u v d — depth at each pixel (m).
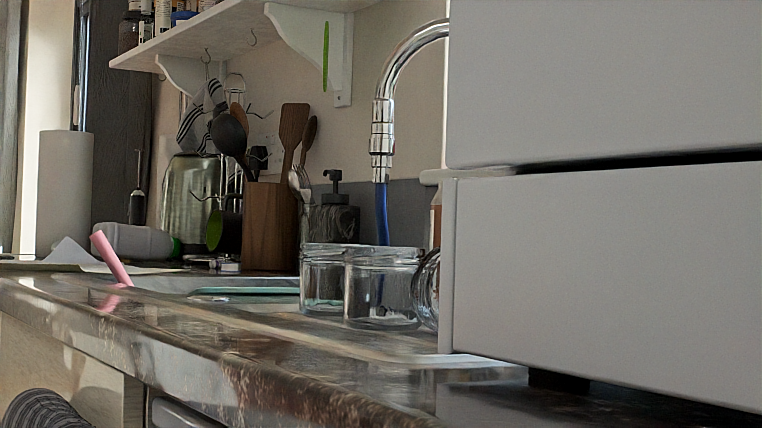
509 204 0.468
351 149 1.731
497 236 0.475
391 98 1.189
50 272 1.409
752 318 0.344
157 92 2.735
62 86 4.564
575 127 0.429
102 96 2.650
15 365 1.196
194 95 2.145
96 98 2.643
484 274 0.483
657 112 0.387
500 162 0.476
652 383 0.384
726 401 0.353
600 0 0.418
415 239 1.521
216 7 1.778
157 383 0.644
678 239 0.376
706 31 0.367
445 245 0.514
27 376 1.128
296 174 1.672
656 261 0.385
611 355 0.405
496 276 0.475
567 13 0.437
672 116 0.381
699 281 0.366
